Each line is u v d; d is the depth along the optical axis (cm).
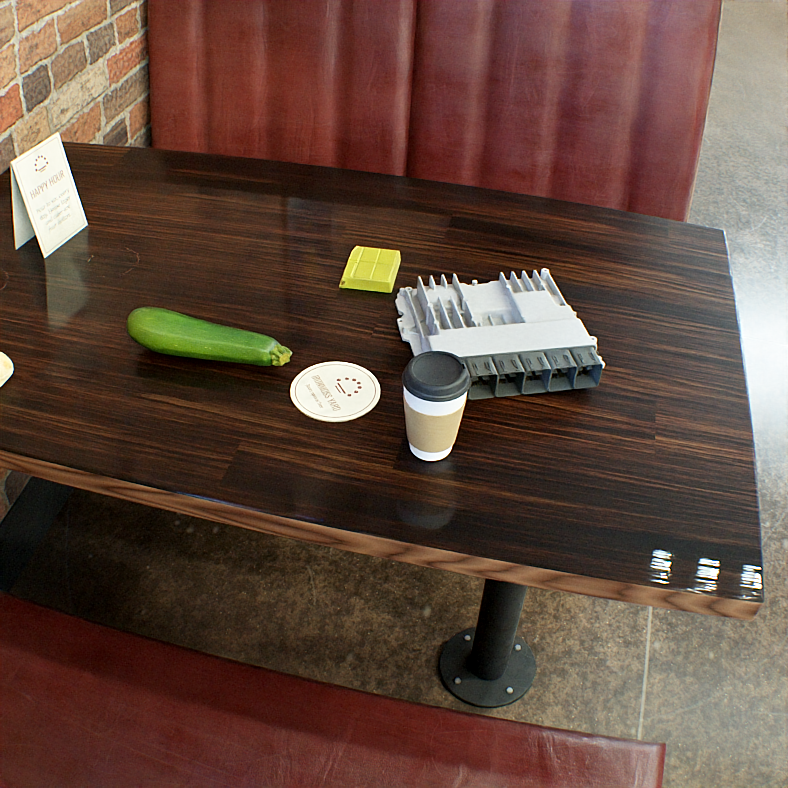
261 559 176.1
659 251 124.7
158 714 100.1
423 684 154.6
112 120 177.1
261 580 172.1
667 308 113.7
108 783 92.2
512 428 95.8
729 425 96.4
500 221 129.5
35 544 175.0
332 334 107.9
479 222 129.1
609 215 132.2
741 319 242.5
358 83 172.5
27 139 148.0
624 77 158.7
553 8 155.0
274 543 179.4
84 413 96.3
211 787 93.0
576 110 164.9
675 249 125.3
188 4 171.3
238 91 179.3
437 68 167.2
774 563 174.6
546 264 120.9
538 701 151.6
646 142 164.4
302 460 91.6
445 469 91.0
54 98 153.4
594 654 159.1
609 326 110.3
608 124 164.5
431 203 133.1
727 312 113.5
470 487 89.1
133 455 91.5
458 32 162.2
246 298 113.4
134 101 184.6
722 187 306.4
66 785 91.3
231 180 138.1
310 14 166.9
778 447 202.1
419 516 86.1
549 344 100.1
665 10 149.4
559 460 92.1
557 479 90.0
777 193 306.4
